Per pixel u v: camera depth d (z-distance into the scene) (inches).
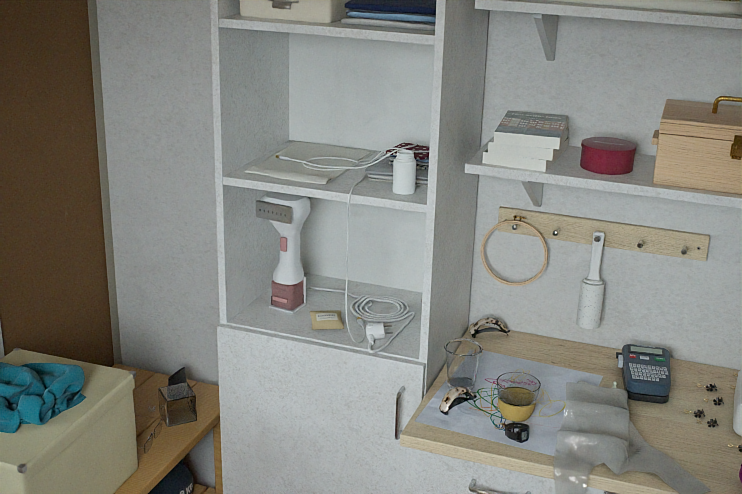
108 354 112.36
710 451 74.88
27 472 73.76
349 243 96.50
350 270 97.47
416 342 85.19
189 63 97.29
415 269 94.90
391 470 85.97
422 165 84.00
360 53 89.57
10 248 93.40
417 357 82.54
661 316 88.86
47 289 99.81
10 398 80.31
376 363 82.84
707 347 88.30
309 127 93.86
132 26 98.17
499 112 87.90
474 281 94.26
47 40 94.02
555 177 77.90
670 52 81.07
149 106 100.58
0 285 92.79
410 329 87.59
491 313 94.75
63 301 102.70
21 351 90.73
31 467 74.16
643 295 88.81
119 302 110.54
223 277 86.35
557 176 77.81
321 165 85.93
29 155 94.06
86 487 82.52
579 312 88.54
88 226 105.02
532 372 86.31
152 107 100.49
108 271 109.90
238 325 87.60
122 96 101.33
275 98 90.67
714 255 85.34
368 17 75.91
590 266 87.69
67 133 99.18
